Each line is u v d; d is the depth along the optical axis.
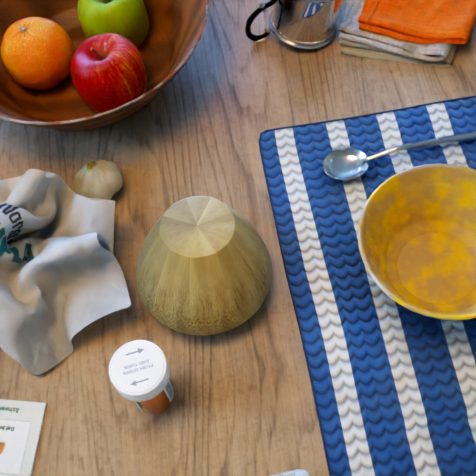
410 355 0.626
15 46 0.746
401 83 0.775
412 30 0.786
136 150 0.758
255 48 0.815
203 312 0.604
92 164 0.703
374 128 0.746
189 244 0.587
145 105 0.762
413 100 0.763
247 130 0.759
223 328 0.621
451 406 0.602
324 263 0.675
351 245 0.682
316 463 0.590
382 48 0.784
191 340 0.651
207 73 0.802
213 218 0.601
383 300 0.653
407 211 0.663
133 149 0.759
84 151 0.762
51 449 0.612
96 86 0.725
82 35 0.837
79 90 0.740
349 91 0.775
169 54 0.799
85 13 0.772
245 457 0.597
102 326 0.664
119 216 0.720
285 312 0.657
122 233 0.710
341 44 0.800
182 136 0.762
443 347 0.627
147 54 0.815
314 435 0.601
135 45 0.806
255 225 0.703
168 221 0.600
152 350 0.565
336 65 0.794
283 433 0.604
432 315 0.574
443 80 0.773
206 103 0.781
